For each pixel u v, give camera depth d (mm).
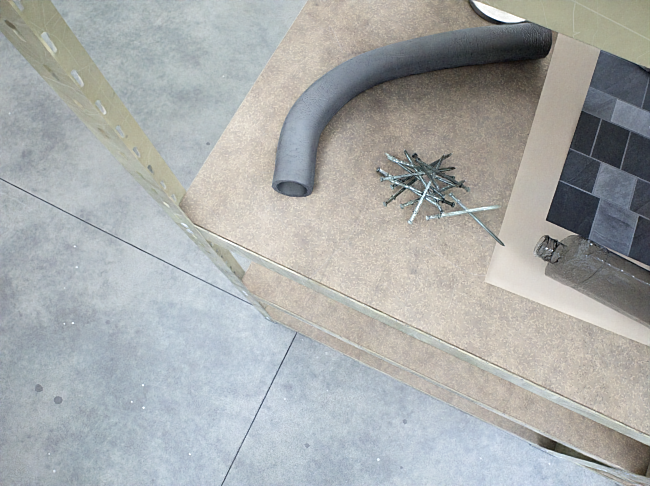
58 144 1600
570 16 100
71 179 1558
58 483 1267
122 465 1284
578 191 563
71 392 1345
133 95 1660
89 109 317
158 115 1634
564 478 1271
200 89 1666
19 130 1619
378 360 1298
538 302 522
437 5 654
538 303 522
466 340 510
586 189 564
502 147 583
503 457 1291
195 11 1779
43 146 1598
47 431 1310
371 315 551
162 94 1661
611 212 554
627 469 854
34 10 270
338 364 1372
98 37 1744
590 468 1207
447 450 1297
